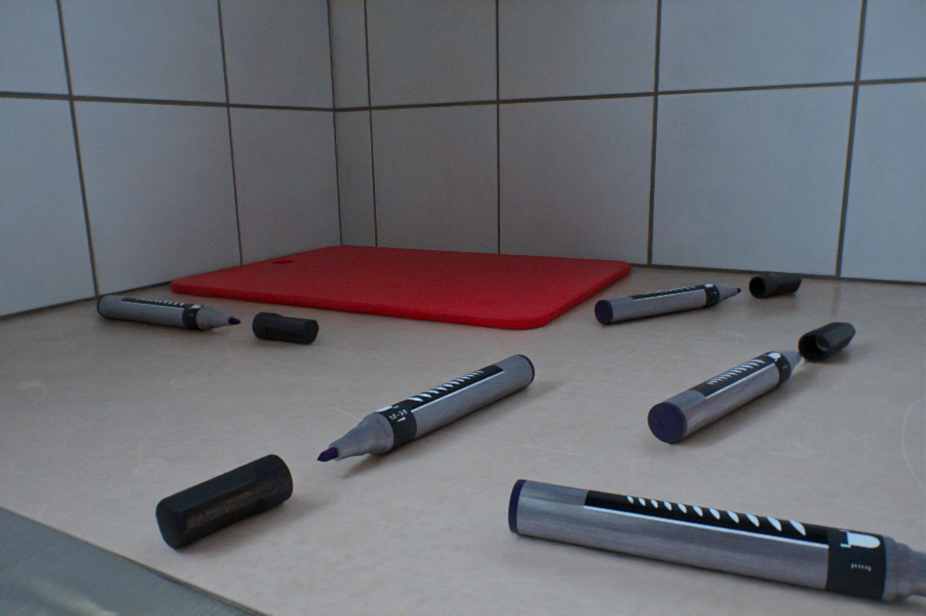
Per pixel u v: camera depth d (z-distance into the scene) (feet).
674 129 2.068
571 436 0.947
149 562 0.678
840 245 1.923
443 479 0.833
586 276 1.923
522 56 2.247
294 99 2.449
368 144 2.600
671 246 2.139
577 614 0.590
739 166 2.002
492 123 2.344
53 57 1.726
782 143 1.937
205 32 2.105
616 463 0.865
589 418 1.007
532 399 1.087
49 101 1.728
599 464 0.863
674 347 1.343
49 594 0.616
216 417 1.040
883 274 1.882
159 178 2.014
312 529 0.730
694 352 1.308
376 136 2.576
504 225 2.396
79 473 0.868
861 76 1.819
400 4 2.421
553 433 0.958
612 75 2.123
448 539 0.706
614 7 2.081
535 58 2.228
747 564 0.616
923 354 1.268
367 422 0.884
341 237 2.745
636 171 2.145
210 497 0.705
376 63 2.515
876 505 0.754
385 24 2.465
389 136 2.549
